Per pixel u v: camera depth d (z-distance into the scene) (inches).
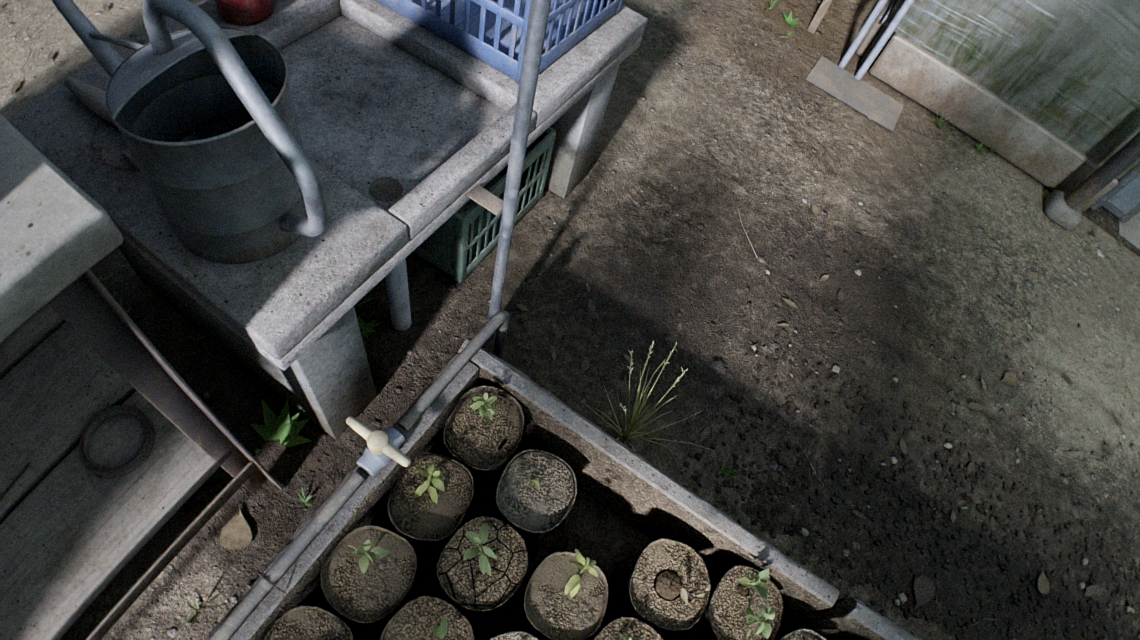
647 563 35.08
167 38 22.05
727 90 72.63
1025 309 64.25
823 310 57.82
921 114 79.70
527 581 35.79
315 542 30.64
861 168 70.48
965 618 44.51
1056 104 70.76
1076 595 47.50
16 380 31.87
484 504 42.15
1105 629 46.12
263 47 25.19
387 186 34.32
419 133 36.94
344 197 31.46
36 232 14.16
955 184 73.27
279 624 29.57
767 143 69.01
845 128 73.87
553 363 48.85
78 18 25.55
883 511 48.08
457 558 32.69
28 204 14.50
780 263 59.85
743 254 59.30
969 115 77.37
